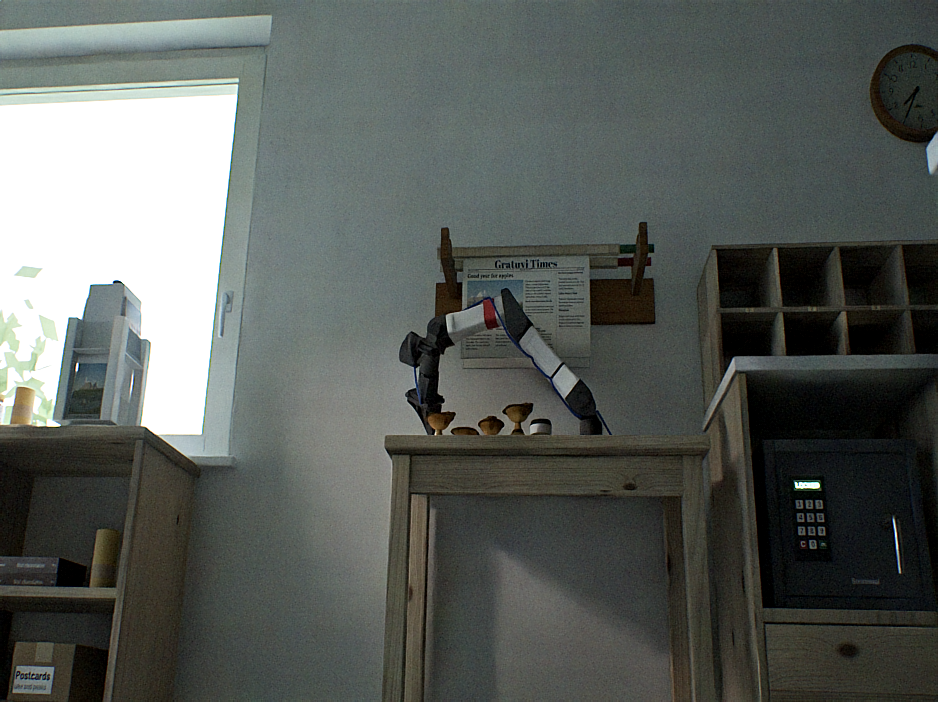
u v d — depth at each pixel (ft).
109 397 7.962
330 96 9.751
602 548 8.051
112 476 8.699
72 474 8.681
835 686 6.154
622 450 6.794
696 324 8.546
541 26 9.698
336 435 8.640
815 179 8.830
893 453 6.776
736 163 8.975
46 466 8.432
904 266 7.998
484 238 9.056
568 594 7.971
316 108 9.727
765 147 8.989
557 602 7.962
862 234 8.613
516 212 9.098
